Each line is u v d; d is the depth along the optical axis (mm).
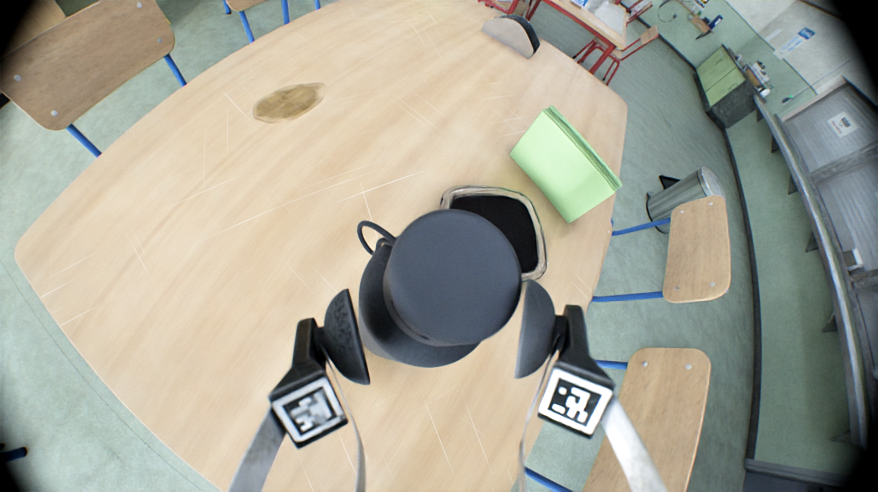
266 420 66
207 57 1258
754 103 2672
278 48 435
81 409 614
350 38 487
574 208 428
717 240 526
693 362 381
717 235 533
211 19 1372
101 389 667
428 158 425
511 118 511
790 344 1435
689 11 3346
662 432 352
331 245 345
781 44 2445
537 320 91
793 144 1977
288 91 405
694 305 1605
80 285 232
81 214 255
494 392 335
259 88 395
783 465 1054
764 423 1337
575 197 415
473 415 319
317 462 259
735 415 1418
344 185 376
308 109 403
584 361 73
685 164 2266
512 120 510
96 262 247
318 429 78
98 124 952
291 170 363
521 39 587
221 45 1312
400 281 96
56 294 216
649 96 2582
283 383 72
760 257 2051
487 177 442
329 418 80
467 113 483
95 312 230
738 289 1899
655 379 425
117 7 315
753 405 1490
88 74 335
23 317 615
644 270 1542
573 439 1085
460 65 534
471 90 511
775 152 2234
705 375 349
